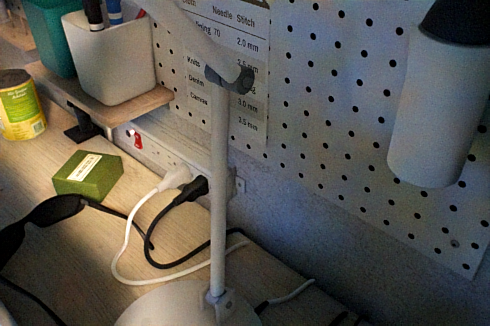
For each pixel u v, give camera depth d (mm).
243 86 338
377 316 538
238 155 587
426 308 477
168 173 608
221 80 340
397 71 353
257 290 554
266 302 528
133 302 523
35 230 631
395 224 424
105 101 544
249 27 439
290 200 554
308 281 558
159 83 600
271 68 445
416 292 476
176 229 633
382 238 475
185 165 619
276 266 583
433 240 402
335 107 411
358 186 435
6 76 772
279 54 430
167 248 606
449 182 313
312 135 447
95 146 787
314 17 384
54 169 737
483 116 322
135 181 714
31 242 613
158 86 593
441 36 260
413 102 290
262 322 520
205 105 548
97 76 525
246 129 513
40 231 629
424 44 269
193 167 612
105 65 515
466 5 252
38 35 589
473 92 270
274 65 441
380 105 377
